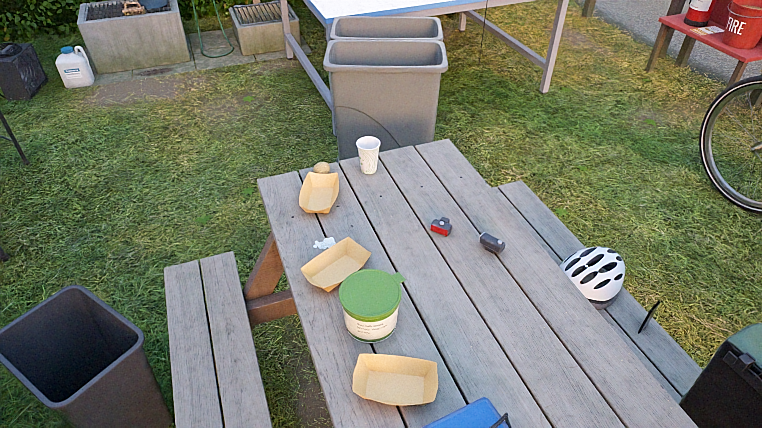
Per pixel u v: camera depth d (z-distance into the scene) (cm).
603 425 109.8
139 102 364.2
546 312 132.5
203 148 320.2
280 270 175.8
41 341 168.3
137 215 272.8
